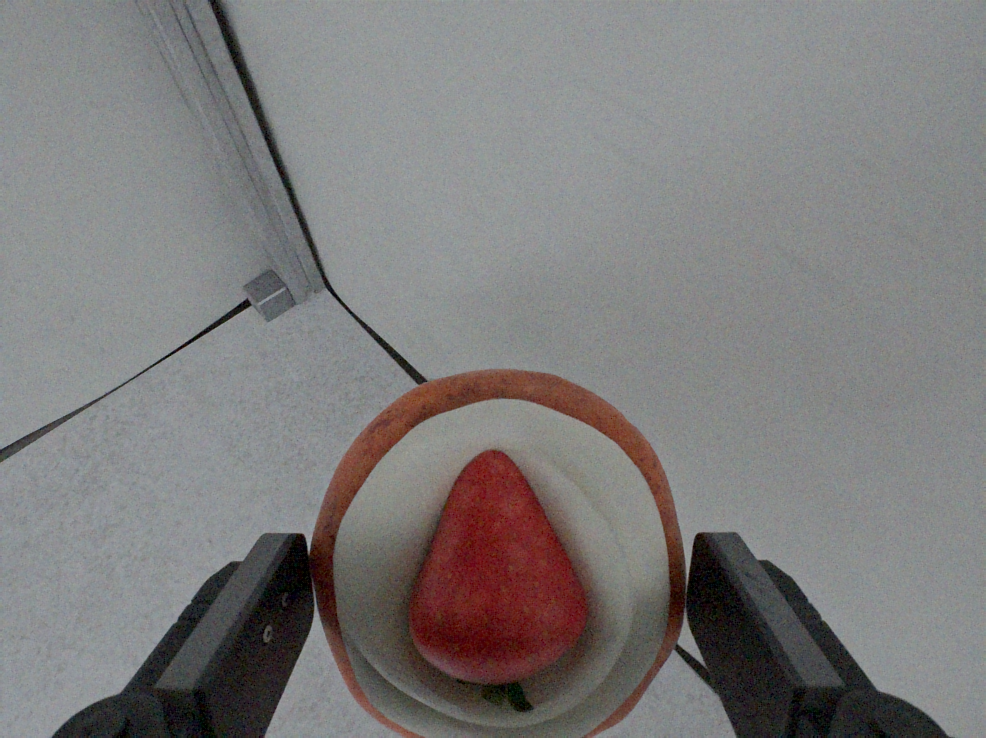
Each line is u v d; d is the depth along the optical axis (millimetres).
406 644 85
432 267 294
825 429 139
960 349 101
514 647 72
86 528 379
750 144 113
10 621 348
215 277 441
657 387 192
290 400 434
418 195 252
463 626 73
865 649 189
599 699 85
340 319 474
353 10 195
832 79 93
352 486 102
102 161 322
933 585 142
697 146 123
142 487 395
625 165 143
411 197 259
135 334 417
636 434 107
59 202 319
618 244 164
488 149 189
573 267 190
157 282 403
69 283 355
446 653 74
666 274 156
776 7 94
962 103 81
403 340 422
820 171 104
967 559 128
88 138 309
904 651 172
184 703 67
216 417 425
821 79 95
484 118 181
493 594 74
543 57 144
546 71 146
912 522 134
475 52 164
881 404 121
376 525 85
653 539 89
